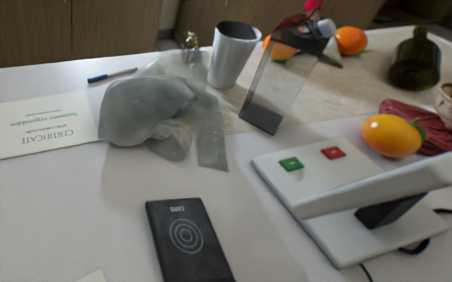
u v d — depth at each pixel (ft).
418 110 1.958
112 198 1.579
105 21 6.399
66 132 1.937
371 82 2.366
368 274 1.271
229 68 2.143
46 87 2.313
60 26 6.273
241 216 1.504
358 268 1.319
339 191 1.075
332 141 1.808
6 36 6.179
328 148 1.747
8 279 1.281
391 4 9.208
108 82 2.364
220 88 2.281
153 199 1.576
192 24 7.313
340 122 2.023
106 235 1.428
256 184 1.648
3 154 1.796
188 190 1.618
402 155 1.695
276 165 1.676
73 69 2.502
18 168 1.726
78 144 1.861
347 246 1.336
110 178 1.675
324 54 2.549
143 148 1.844
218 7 6.227
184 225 1.408
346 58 2.637
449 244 1.400
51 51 6.586
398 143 1.675
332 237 1.367
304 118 2.049
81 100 2.183
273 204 1.555
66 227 1.458
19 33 6.193
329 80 2.386
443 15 8.303
